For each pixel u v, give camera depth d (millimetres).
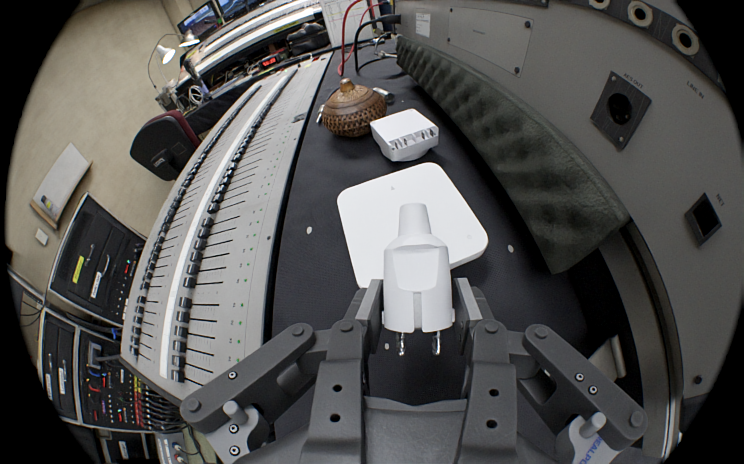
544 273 147
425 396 119
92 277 367
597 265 101
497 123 138
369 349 82
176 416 473
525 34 86
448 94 201
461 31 152
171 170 614
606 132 61
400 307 90
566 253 96
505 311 140
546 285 142
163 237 280
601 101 57
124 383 346
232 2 868
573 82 70
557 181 94
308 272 191
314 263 195
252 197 269
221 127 491
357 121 258
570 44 59
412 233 104
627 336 65
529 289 144
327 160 278
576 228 87
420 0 197
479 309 83
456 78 174
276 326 166
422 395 119
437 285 90
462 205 176
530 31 80
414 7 223
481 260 167
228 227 248
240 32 875
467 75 158
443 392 118
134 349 154
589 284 110
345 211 195
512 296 145
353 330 73
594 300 104
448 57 184
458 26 152
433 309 87
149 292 222
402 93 361
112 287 478
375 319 89
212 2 786
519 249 164
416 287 91
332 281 182
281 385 64
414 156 238
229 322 172
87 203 374
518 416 92
